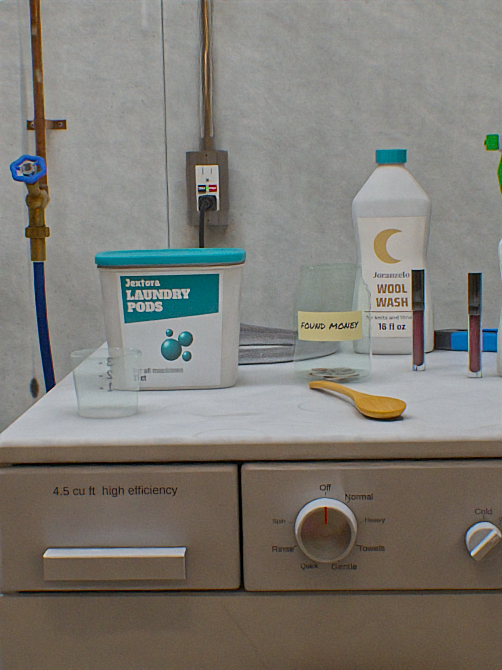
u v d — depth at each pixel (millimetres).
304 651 1364
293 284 2204
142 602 1366
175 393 1589
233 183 2189
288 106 2170
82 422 1428
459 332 1865
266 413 1453
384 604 1354
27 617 1373
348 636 1360
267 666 1368
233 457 1341
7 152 2200
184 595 1364
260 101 2172
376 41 2152
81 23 2170
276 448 1337
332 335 1612
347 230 2189
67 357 2235
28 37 2177
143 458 1345
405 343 1841
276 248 2198
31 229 2088
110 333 1605
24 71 2184
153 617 1367
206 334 1597
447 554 1339
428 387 1589
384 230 1828
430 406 1471
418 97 2159
